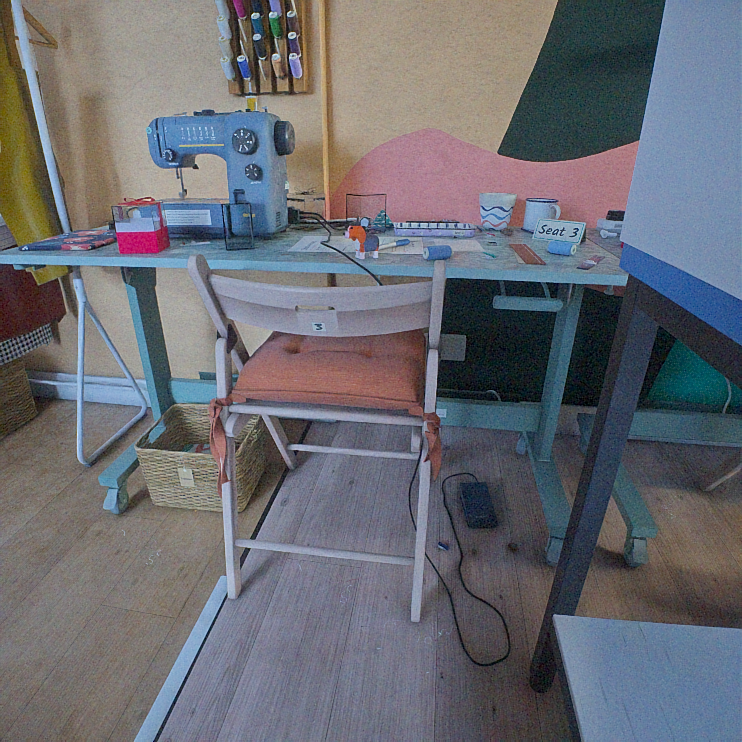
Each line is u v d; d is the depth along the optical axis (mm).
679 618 1029
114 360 1851
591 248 1090
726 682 675
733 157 354
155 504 1370
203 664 941
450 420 1426
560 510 1171
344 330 864
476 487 1383
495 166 1401
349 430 1752
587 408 1668
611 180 1367
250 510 1359
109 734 815
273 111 1383
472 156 1399
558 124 1328
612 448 644
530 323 1586
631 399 610
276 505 1379
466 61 1297
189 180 1507
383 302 805
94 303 1755
